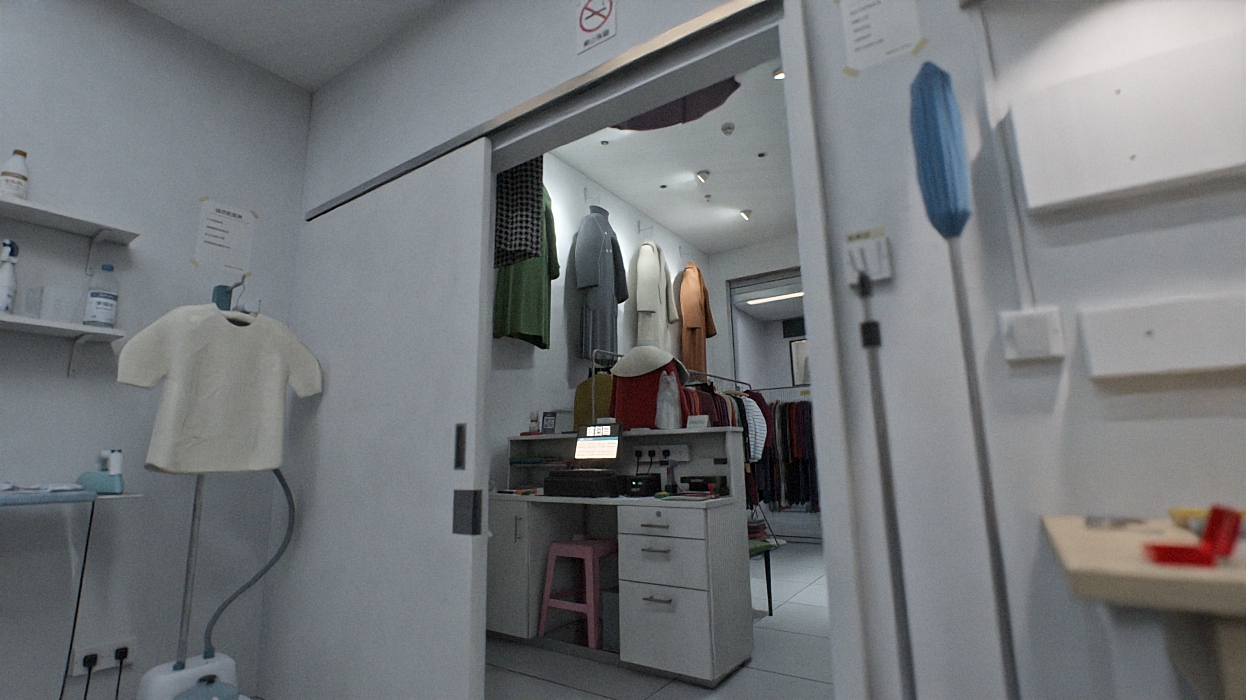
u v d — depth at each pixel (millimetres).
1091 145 935
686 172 4733
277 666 2138
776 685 2325
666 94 1635
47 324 1771
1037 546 937
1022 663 924
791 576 4362
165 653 2059
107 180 2092
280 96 2684
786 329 9970
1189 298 841
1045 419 957
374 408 2016
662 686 2342
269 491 2432
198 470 1826
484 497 1842
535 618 2878
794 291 6155
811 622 3175
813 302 1165
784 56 1345
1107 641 818
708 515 2396
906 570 1042
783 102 3797
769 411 5710
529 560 2898
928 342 1078
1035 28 1050
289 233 2644
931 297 1087
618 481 2891
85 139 2050
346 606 1939
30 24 1954
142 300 2140
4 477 1774
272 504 2433
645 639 2438
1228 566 514
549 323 3908
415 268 1999
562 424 4117
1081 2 1013
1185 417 856
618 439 2981
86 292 2003
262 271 2522
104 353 2026
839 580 1057
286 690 2079
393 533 1849
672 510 2458
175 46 2333
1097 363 893
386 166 2307
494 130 1910
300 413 2315
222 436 1896
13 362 1825
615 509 3205
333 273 2330
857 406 1135
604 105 1682
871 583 1072
